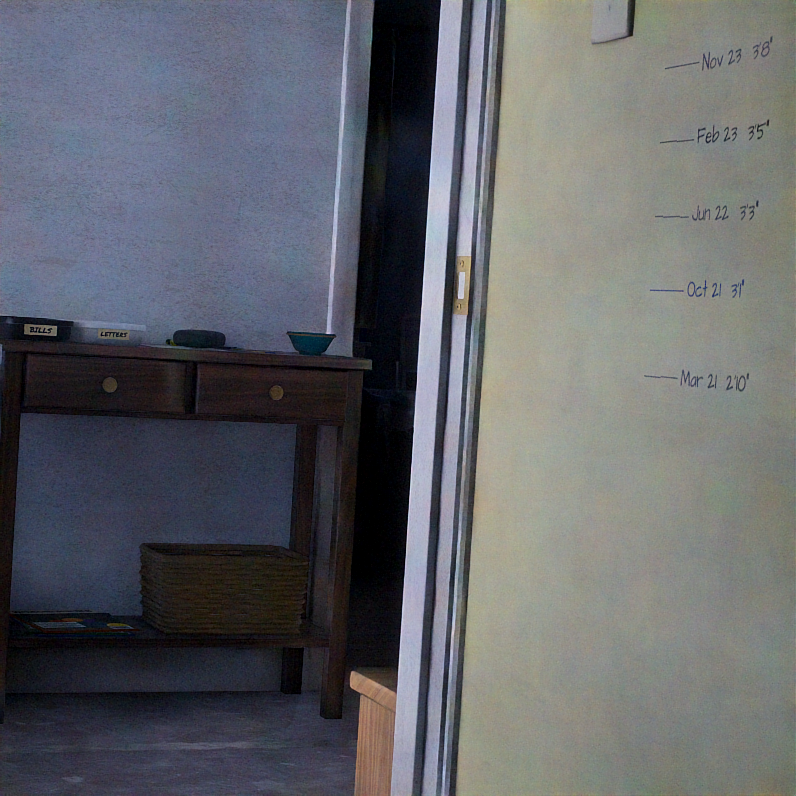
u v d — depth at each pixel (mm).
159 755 4023
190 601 4404
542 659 1814
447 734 1979
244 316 4722
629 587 1669
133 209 4611
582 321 1770
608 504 1710
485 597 1934
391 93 9604
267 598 4466
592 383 1747
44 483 4575
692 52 1611
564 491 1788
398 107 9760
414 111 9792
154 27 4603
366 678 2477
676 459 1607
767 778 1464
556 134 1834
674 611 1599
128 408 4260
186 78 4637
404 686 2073
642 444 1659
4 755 3936
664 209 1642
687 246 1605
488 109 1953
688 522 1585
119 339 4285
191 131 4649
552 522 1807
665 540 1617
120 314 4615
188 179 4653
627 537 1676
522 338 1882
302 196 4756
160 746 4107
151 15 4598
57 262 4555
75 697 4551
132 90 4593
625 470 1685
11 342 4171
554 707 1788
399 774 2076
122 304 4615
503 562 1900
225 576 4422
